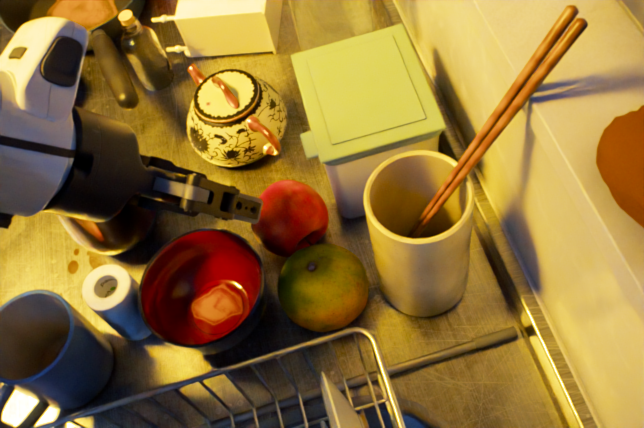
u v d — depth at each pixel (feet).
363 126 1.866
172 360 2.016
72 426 1.960
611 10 1.510
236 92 2.237
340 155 1.835
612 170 1.200
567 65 1.451
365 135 1.852
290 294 1.867
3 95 1.297
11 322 1.910
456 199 1.776
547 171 1.491
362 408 1.824
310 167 2.297
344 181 1.955
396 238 1.583
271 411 1.869
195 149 2.321
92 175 1.446
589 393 1.668
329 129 1.879
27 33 1.438
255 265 1.976
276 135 2.286
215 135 2.222
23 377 1.956
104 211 1.522
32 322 1.973
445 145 2.181
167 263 1.995
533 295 1.839
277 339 1.997
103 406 1.616
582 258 1.442
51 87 1.361
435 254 1.622
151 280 1.951
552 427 1.753
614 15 1.501
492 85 1.690
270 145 2.270
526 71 1.378
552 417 1.765
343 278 1.844
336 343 1.962
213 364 1.989
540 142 1.438
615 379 1.465
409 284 1.775
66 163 1.378
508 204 1.866
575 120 1.376
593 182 1.297
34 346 2.026
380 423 1.787
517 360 1.855
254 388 1.932
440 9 1.950
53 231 2.331
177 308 2.020
